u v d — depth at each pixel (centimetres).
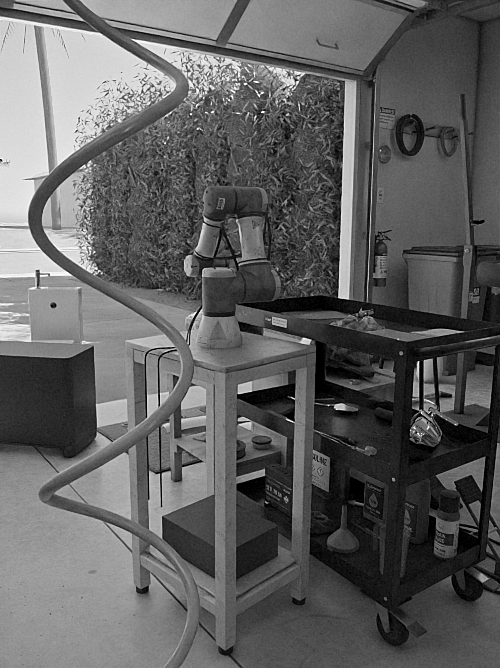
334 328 161.1
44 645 157.8
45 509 233.0
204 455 237.7
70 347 294.9
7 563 195.7
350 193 438.2
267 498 211.5
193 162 800.9
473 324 172.6
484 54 490.1
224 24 337.7
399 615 156.4
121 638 161.2
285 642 160.4
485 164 500.7
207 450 196.4
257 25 346.5
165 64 36.9
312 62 389.3
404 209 470.4
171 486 254.8
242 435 260.0
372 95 424.6
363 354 263.0
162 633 163.5
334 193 558.4
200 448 244.9
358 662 152.9
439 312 432.8
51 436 280.7
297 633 164.0
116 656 154.3
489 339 145.5
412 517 183.7
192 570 167.9
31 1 284.5
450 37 471.3
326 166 588.3
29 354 279.2
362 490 217.1
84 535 214.3
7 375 278.7
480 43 491.9
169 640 160.8
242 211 166.5
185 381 35.1
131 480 175.4
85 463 32.1
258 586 162.7
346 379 255.8
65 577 188.7
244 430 266.1
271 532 171.6
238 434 261.1
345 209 447.8
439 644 159.4
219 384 142.3
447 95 479.5
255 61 372.3
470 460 164.7
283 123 643.6
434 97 471.0
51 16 299.3
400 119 444.9
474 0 353.4
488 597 179.7
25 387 278.3
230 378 141.8
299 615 171.7
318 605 176.3
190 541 169.5
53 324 382.5
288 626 166.9
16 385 278.9
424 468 152.9
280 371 154.7
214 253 172.1
